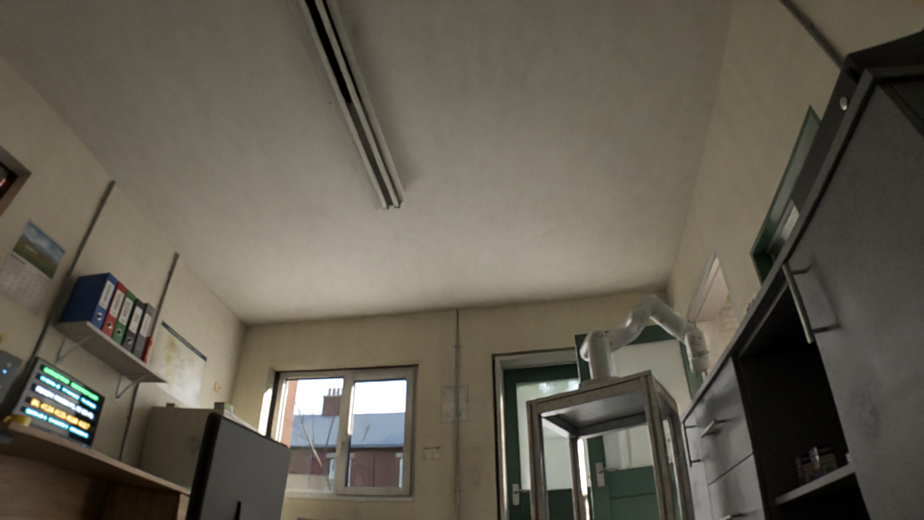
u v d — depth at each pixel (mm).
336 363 3965
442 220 3172
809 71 1450
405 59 2225
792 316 1130
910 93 543
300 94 2354
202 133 2507
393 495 3410
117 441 2519
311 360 3996
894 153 552
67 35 1913
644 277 3744
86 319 2185
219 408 2836
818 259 800
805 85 1496
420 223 3192
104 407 2468
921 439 532
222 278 3666
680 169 2814
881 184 590
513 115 2508
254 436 1644
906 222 545
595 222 3208
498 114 2502
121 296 2429
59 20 1851
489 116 2512
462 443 3443
